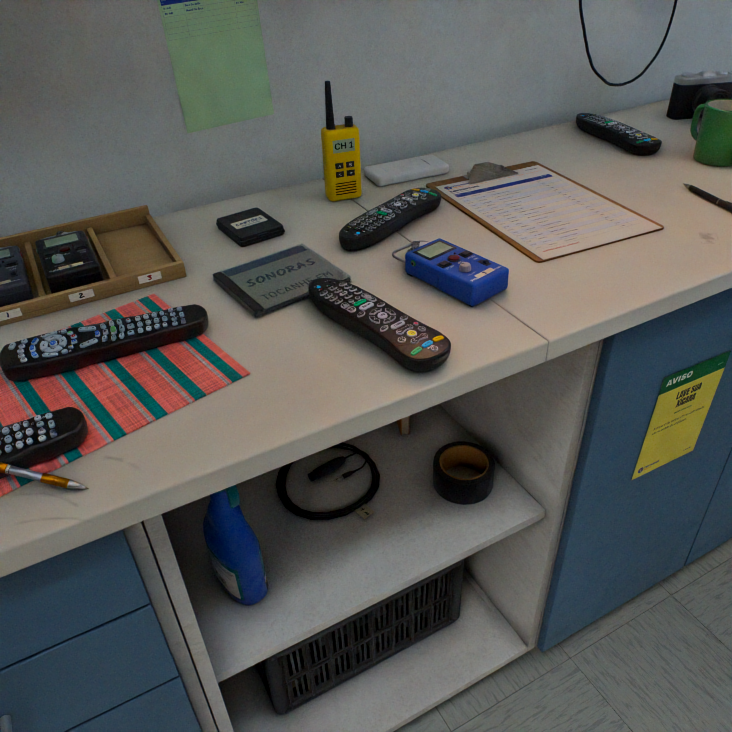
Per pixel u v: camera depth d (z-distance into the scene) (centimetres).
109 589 64.4
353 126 103.2
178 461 61.1
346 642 129.5
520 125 135.4
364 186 113.4
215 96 103.3
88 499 57.6
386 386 68.9
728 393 109.4
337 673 122.2
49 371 71.1
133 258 92.8
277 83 107.0
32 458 59.8
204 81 101.3
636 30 137.3
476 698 131.7
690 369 98.4
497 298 82.3
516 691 132.6
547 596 120.7
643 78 145.2
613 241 93.0
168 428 64.8
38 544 54.9
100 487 58.8
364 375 70.6
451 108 125.4
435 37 116.2
